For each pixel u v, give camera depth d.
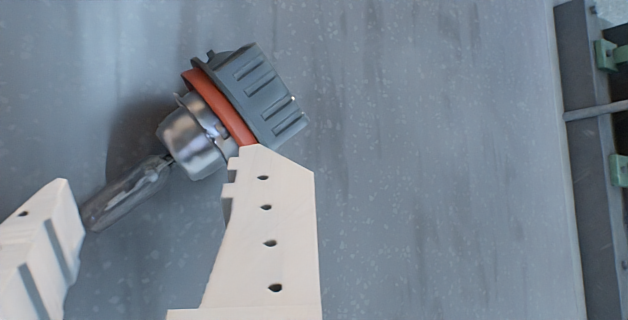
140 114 0.143
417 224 0.200
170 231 0.143
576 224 1.655
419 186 0.203
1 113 0.124
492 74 0.244
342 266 0.176
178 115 0.127
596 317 1.584
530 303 0.234
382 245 0.188
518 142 0.248
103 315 0.130
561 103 1.717
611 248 1.570
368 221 0.186
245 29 0.168
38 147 0.127
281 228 0.089
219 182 0.154
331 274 0.173
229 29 0.164
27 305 0.090
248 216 0.093
